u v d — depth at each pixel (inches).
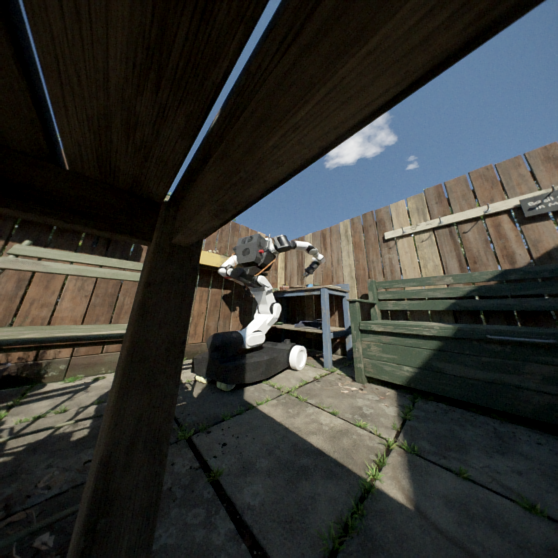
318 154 6.00
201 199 5.94
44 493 14.56
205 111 4.77
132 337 6.76
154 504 6.32
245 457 18.64
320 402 30.32
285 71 3.43
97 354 41.83
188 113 4.82
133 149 5.94
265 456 18.81
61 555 11.04
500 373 26.07
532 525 13.09
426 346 32.53
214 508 13.82
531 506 14.28
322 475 16.75
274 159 3.61
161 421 6.87
